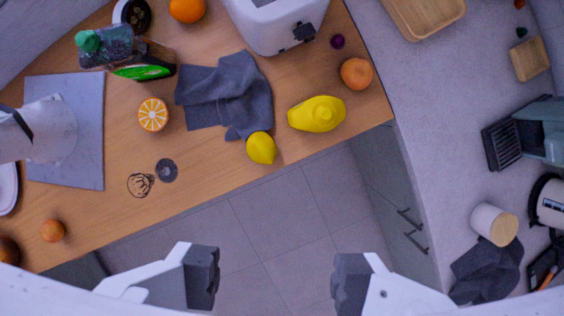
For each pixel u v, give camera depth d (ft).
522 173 2.077
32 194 1.947
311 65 1.849
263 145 1.746
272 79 1.859
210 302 0.258
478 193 2.091
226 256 5.267
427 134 2.002
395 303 0.226
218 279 0.302
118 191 1.956
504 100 1.969
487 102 1.970
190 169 1.941
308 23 1.302
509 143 1.878
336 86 1.874
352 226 5.222
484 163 2.050
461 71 1.929
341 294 0.270
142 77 1.697
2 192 1.910
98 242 2.020
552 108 1.567
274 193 5.089
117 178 1.940
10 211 1.969
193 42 1.806
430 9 1.831
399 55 1.908
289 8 1.204
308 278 5.378
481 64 1.920
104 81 1.812
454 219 2.120
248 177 1.957
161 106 1.753
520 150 1.890
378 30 1.877
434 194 2.078
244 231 5.191
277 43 1.520
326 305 5.499
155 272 0.222
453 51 1.903
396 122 2.003
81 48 0.995
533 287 2.216
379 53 1.904
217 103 1.801
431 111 1.976
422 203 2.104
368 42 1.891
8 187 1.904
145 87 1.844
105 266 5.290
